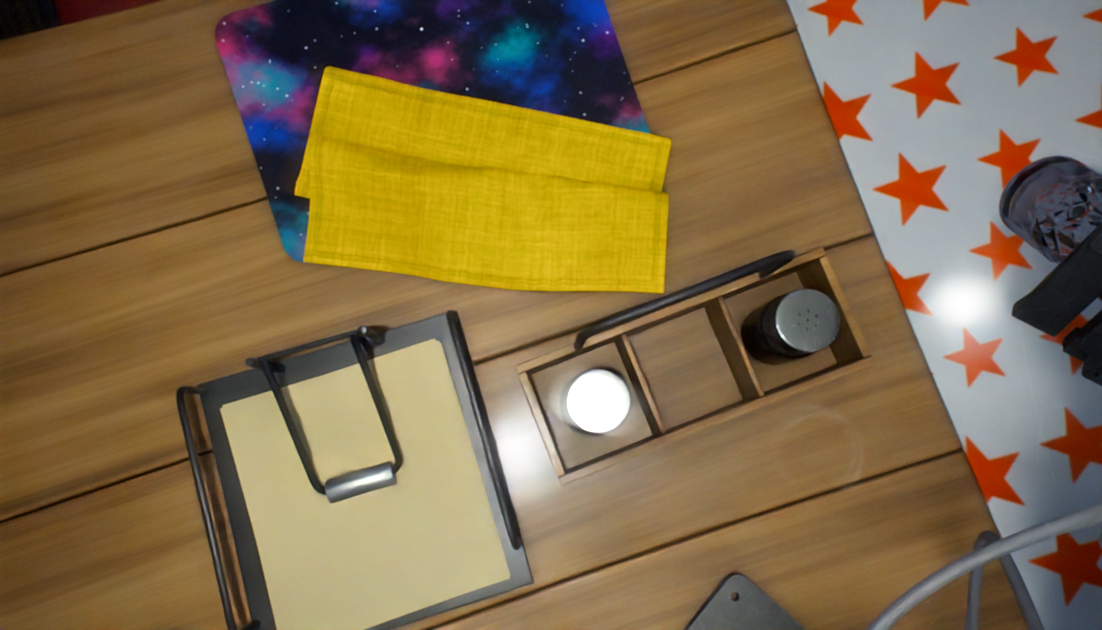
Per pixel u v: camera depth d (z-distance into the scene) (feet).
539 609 2.167
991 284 2.265
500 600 2.171
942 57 2.337
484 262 2.257
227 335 2.244
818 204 2.299
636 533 2.191
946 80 2.330
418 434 2.175
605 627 2.164
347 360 2.219
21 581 2.170
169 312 2.250
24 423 2.214
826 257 2.078
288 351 1.988
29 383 2.226
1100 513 1.022
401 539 2.144
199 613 2.162
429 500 2.156
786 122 2.325
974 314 2.255
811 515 2.201
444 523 2.149
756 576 2.182
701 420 2.035
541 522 2.193
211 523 2.015
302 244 2.264
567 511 2.196
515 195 2.262
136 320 2.247
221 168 2.297
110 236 2.273
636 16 2.358
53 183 2.288
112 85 2.321
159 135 2.306
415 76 2.322
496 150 2.295
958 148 2.308
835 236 2.289
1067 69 2.334
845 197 2.301
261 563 2.157
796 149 2.316
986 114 2.319
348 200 2.250
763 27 2.357
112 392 2.225
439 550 2.141
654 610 2.169
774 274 2.073
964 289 2.263
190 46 2.336
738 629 2.131
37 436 2.211
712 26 2.356
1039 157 2.306
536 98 2.318
